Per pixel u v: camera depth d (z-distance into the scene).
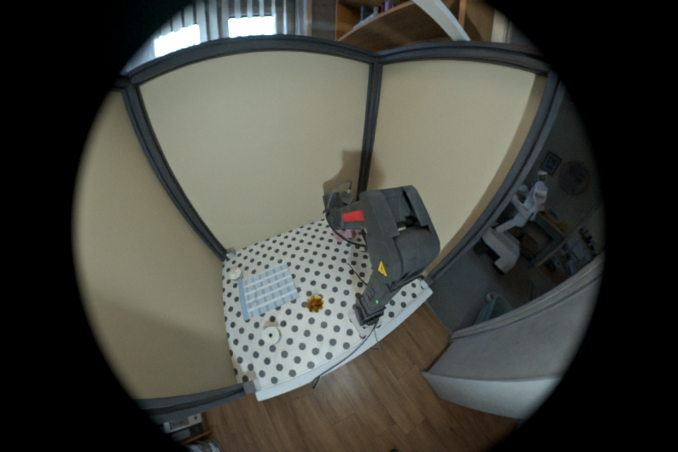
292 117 0.391
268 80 0.275
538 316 0.236
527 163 0.138
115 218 0.090
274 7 0.273
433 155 0.372
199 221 0.399
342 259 0.605
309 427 0.427
